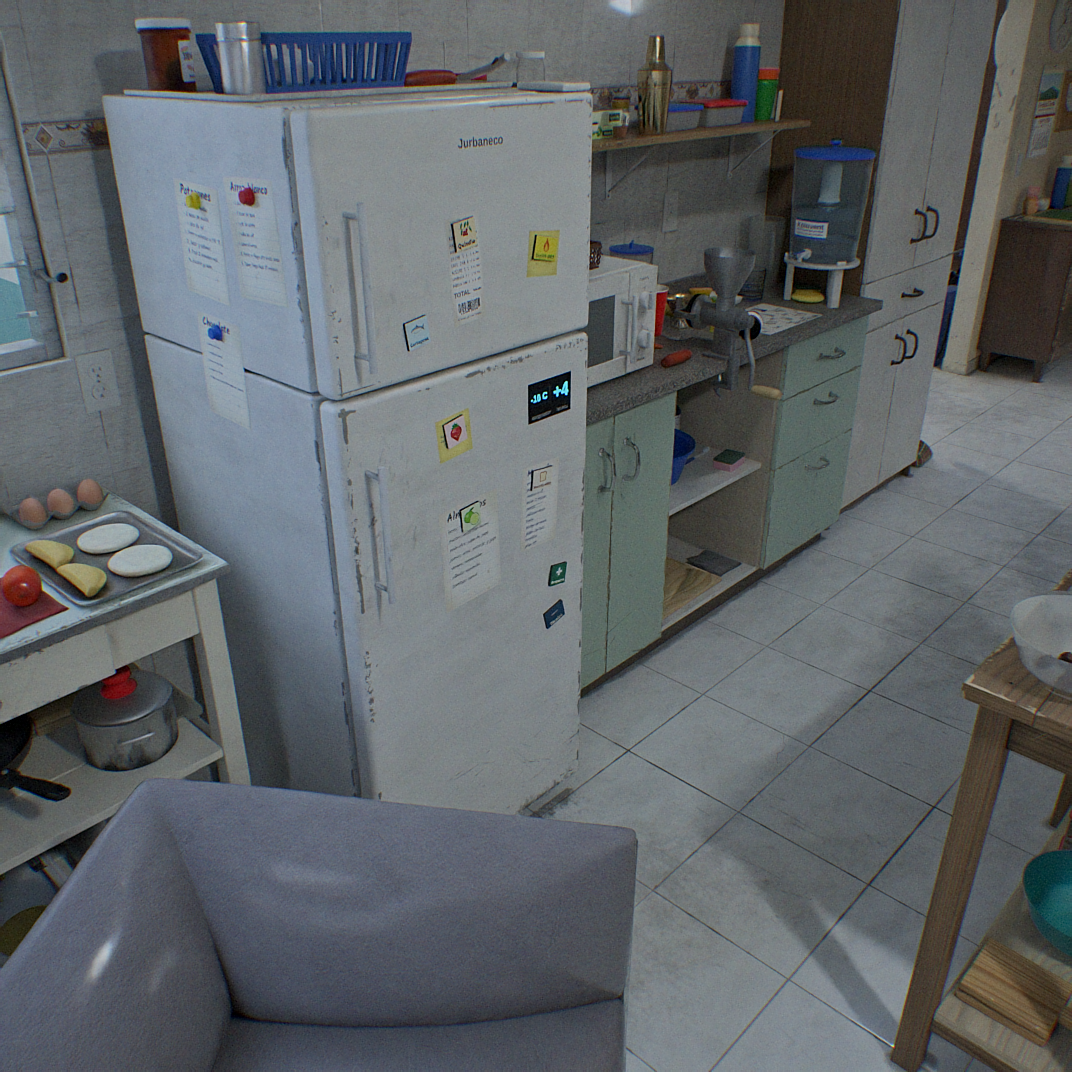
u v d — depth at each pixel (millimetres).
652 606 2748
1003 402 4902
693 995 1883
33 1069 1002
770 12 3066
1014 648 1463
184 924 1232
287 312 1479
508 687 2007
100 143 1755
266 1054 1253
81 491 1810
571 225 1720
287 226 1406
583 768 2472
